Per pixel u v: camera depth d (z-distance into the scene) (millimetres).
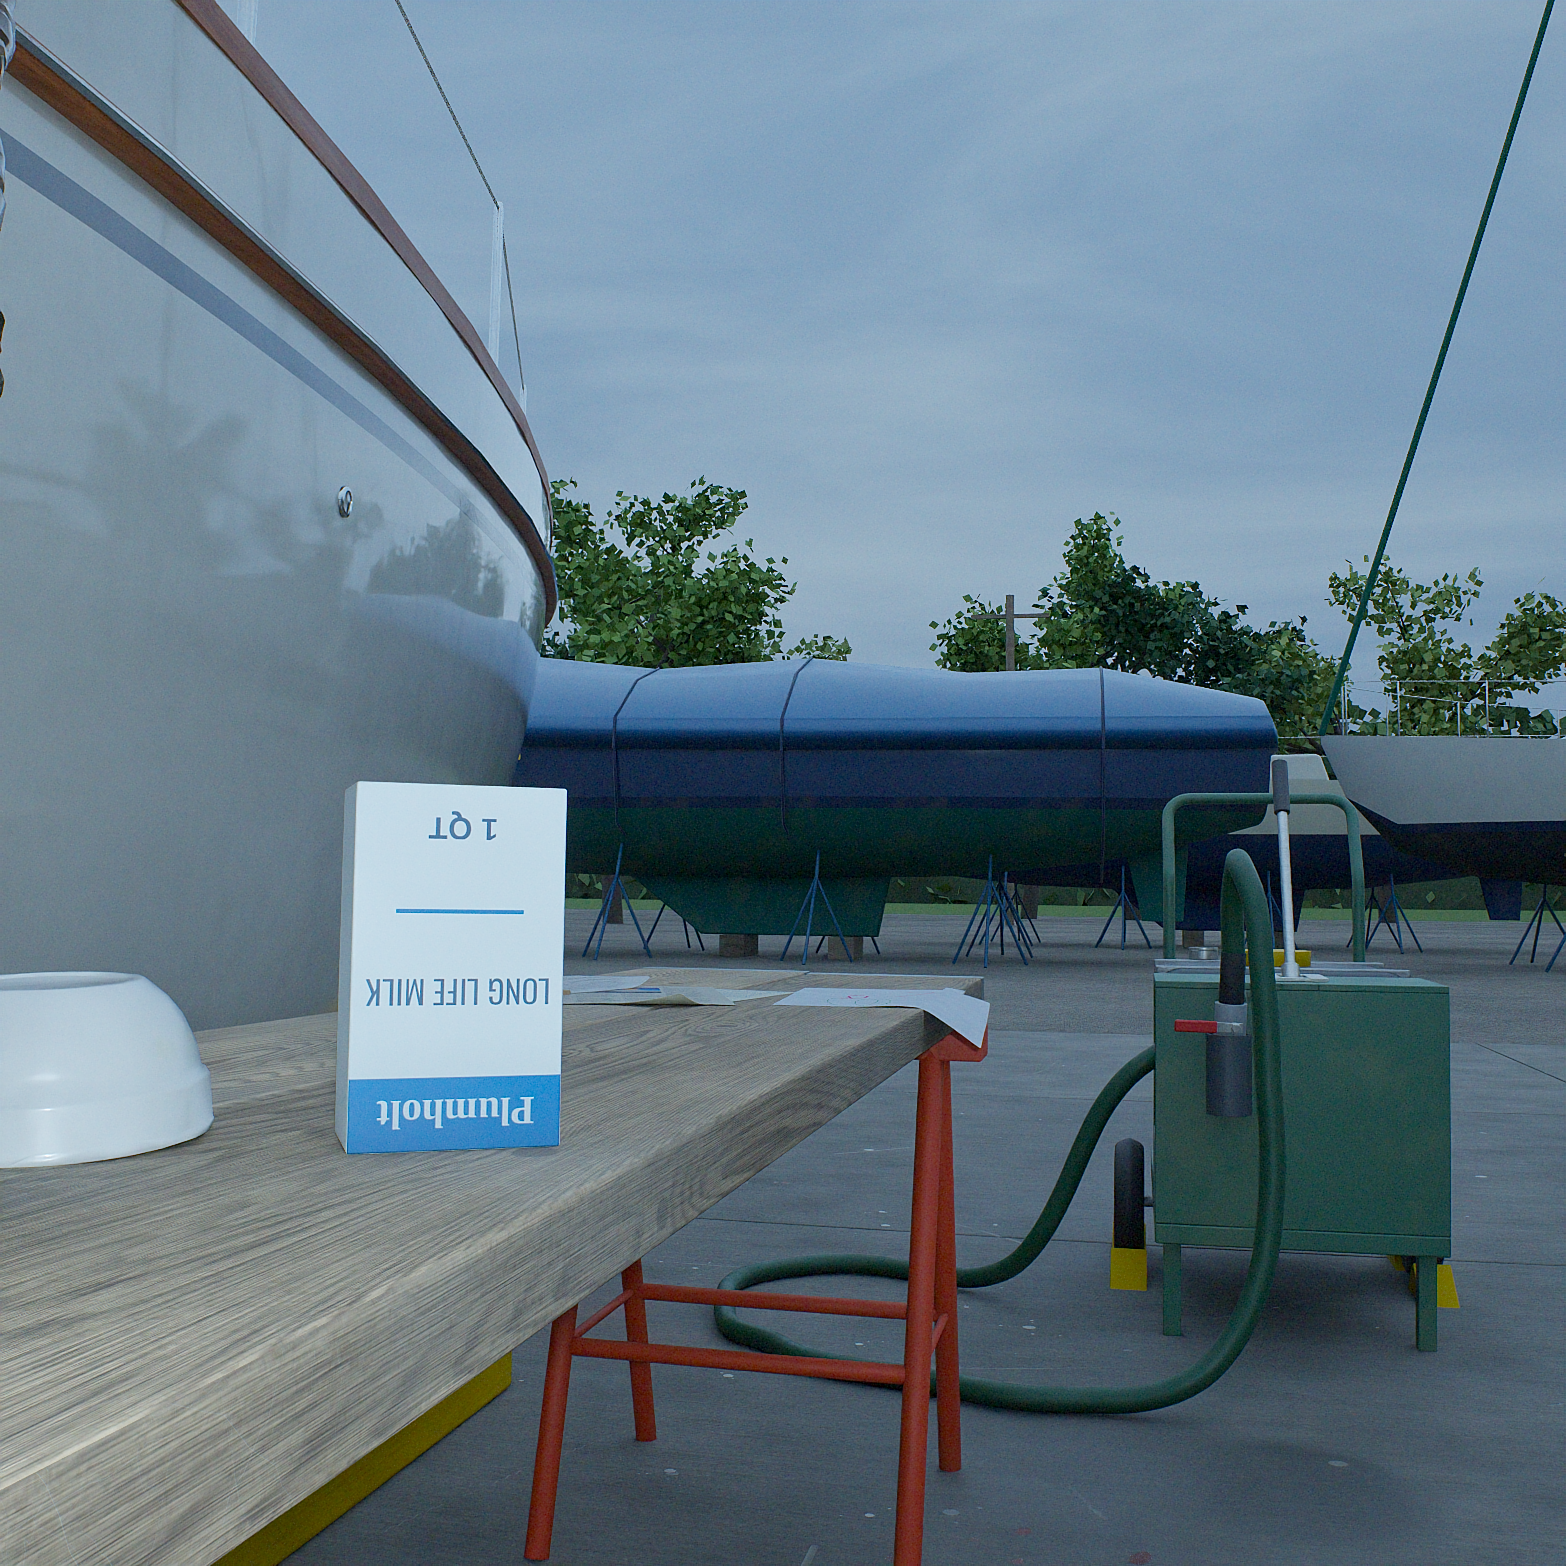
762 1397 2257
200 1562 330
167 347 1555
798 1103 929
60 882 1509
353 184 2042
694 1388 2294
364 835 635
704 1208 726
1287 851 2816
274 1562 1635
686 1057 1019
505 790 657
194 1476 328
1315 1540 1750
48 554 1383
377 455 2195
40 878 1471
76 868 1532
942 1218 1889
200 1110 646
